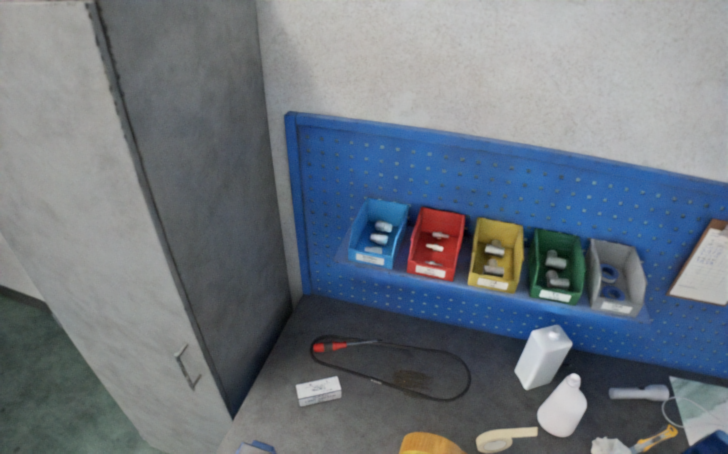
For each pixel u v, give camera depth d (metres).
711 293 0.905
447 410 1.035
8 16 0.517
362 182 1.047
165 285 0.803
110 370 1.218
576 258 0.914
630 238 0.918
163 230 0.731
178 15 0.641
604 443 0.938
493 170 0.926
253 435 0.970
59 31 0.509
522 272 0.946
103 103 0.565
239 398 1.154
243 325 1.109
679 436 0.949
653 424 0.979
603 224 0.919
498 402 1.051
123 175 0.646
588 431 0.974
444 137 0.905
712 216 0.822
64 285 0.962
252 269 1.107
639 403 1.030
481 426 0.997
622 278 0.924
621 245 0.913
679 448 0.925
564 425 0.926
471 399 1.060
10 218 0.853
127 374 1.186
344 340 1.213
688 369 1.101
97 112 0.579
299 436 0.974
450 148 0.925
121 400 1.373
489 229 0.997
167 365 1.039
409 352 1.182
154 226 0.705
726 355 1.030
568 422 0.916
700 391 1.049
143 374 1.139
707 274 0.879
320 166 1.054
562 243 0.959
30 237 0.874
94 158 0.643
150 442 1.603
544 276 0.930
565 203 0.919
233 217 0.962
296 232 1.200
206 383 1.028
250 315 1.142
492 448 0.936
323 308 1.311
